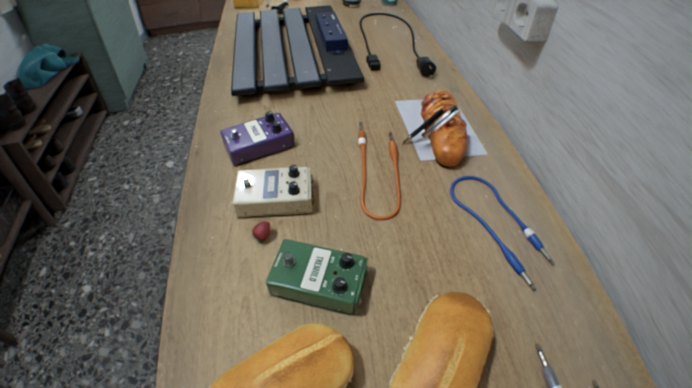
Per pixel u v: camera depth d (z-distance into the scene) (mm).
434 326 370
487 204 560
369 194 572
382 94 760
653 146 375
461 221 538
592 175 485
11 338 1163
